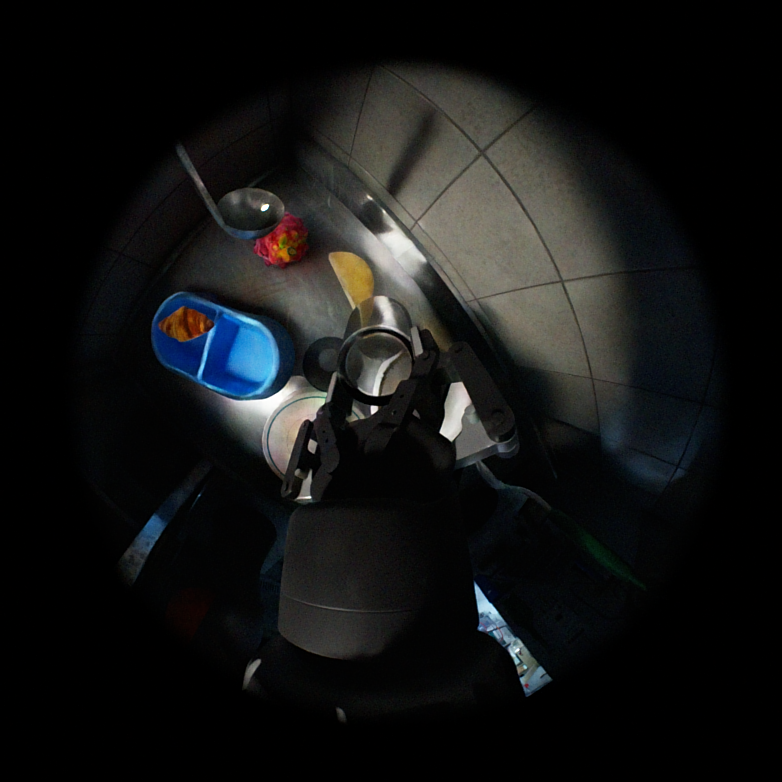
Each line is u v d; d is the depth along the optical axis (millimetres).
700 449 130
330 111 167
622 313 174
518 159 129
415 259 399
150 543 150
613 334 205
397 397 100
